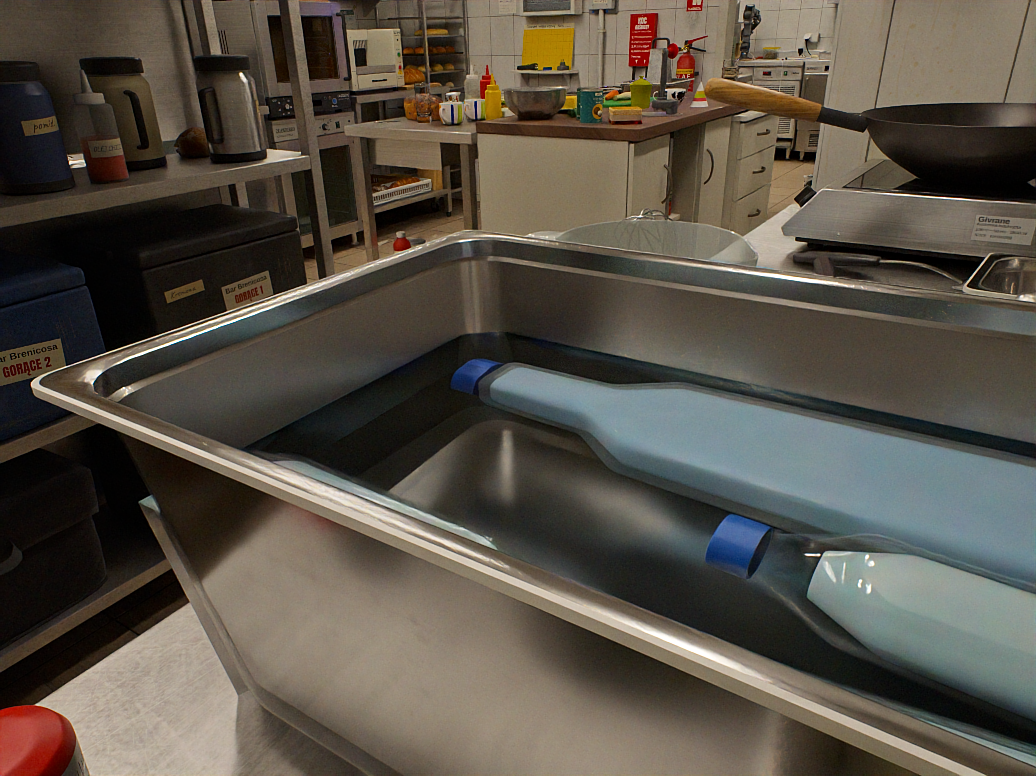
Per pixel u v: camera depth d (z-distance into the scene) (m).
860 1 1.391
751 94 1.172
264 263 1.774
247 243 1.731
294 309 0.439
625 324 0.511
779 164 7.232
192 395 0.390
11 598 1.476
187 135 1.787
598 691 0.228
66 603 1.576
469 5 5.499
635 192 2.556
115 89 1.570
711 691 0.199
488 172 2.821
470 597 0.242
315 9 4.204
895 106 1.300
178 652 0.463
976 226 1.086
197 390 0.392
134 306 1.630
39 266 1.450
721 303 0.472
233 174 1.651
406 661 0.291
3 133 1.353
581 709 0.239
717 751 0.211
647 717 0.221
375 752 0.357
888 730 0.160
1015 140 1.027
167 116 1.884
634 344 0.511
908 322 0.418
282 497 0.253
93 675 0.449
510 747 0.279
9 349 1.365
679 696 0.208
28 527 1.460
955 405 0.415
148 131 1.633
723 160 3.194
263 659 0.379
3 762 0.324
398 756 0.344
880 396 0.434
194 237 1.637
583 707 0.238
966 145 1.056
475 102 3.118
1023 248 1.065
